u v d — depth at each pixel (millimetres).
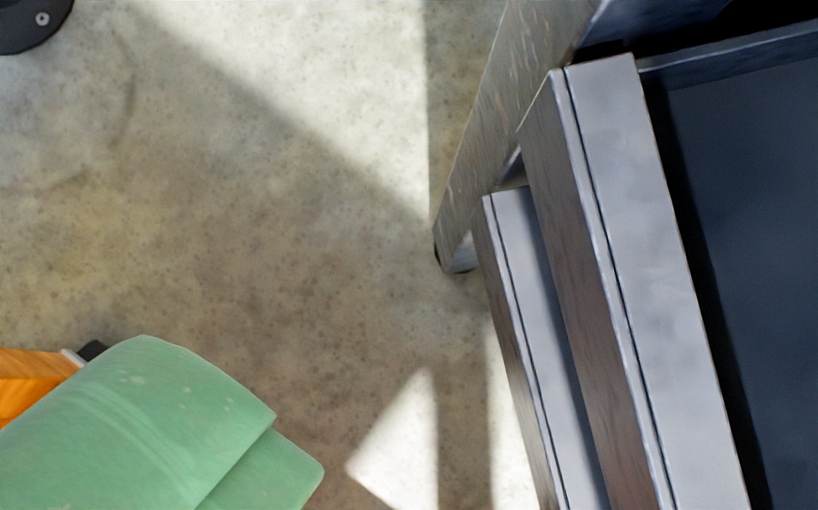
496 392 1136
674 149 404
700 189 403
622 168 348
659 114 405
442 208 947
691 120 405
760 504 397
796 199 404
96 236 1137
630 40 369
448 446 1132
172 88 1148
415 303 1140
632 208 348
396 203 1146
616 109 349
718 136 404
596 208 348
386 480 1129
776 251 402
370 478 1128
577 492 574
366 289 1140
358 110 1151
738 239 402
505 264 580
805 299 402
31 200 1138
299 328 1136
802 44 379
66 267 1135
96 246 1137
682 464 343
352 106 1151
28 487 50
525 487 1131
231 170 1144
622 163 348
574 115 350
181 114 1147
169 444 56
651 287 346
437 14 1158
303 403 1132
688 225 402
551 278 580
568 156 350
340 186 1146
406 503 1128
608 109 349
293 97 1150
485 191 655
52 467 51
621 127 349
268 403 1131
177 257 1138
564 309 421
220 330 1134
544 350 578
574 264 382
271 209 1143
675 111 405
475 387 1136
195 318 1134
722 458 344
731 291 401
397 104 1152
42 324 1131
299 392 1132
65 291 1133
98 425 55
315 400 1132
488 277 634
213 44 1152
